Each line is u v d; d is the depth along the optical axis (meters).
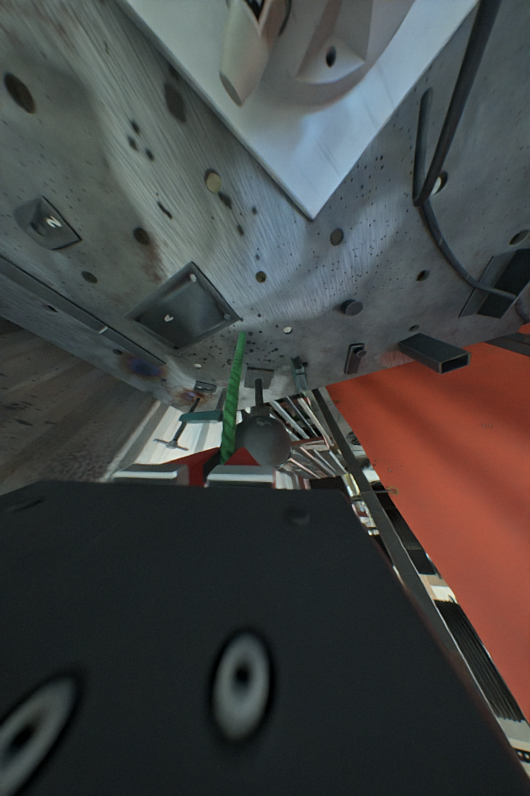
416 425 0.390
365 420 0.454
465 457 0.316
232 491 0.057
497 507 0.256
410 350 0.299
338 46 0.105
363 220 0.190
